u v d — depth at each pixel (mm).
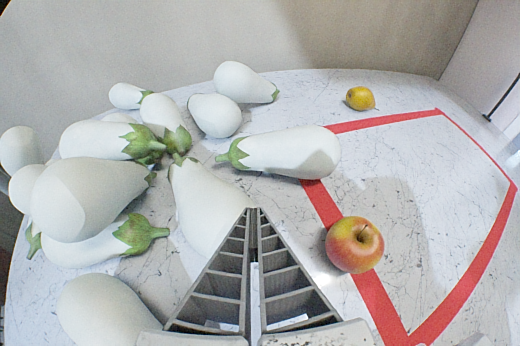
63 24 181
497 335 77
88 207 87
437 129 357
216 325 131
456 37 572
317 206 214
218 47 437
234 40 436
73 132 139
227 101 241
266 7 379
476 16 411
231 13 368
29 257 106
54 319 92
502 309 97
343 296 149
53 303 104
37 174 108
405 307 135
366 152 280
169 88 480
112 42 295
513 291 105
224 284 53
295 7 397
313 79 476
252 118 331
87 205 86
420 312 129
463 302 123
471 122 435
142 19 290
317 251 180
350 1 403
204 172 176
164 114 240
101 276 105
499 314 94
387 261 169
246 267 53
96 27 242
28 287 100
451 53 678
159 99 248
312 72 518
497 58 426
